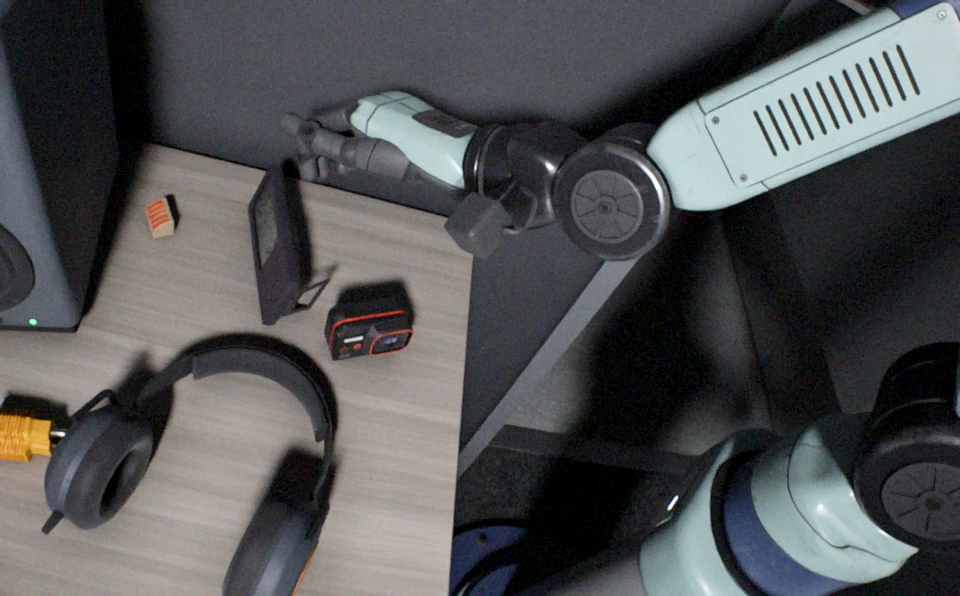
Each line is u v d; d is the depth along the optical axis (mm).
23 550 352
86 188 443
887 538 393
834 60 261
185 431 446
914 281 1299
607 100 569
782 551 443
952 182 1236
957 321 1159
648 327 1761
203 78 558
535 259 750
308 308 548
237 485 437
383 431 506
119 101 577
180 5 495
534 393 1497
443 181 405
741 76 310
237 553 344
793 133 286
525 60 540
